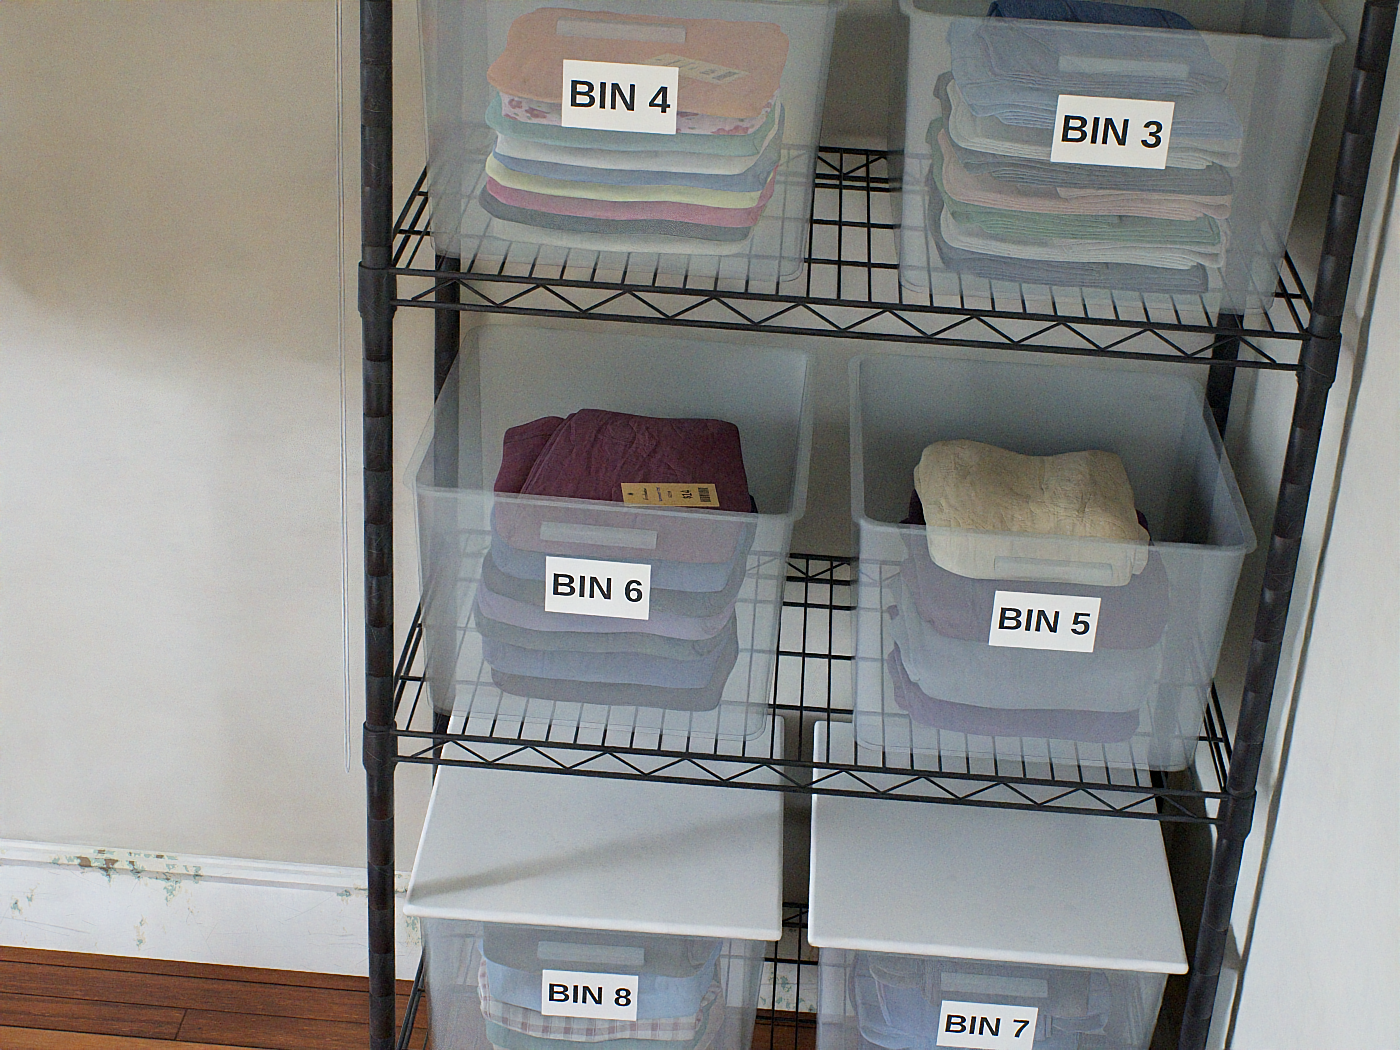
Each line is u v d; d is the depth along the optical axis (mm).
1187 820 2133
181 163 2371
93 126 2360
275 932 2762
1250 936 2210
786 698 2603
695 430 2318
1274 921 2116
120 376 2478
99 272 2428
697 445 2281
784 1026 2743
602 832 2352
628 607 2090
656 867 2304
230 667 2626
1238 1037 2227
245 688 2637
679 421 2342
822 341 2417
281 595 2582
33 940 2788
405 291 2418
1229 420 2429
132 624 2609
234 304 2435
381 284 1947
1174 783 2623
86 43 2322
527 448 2275
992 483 2189
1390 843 1753
